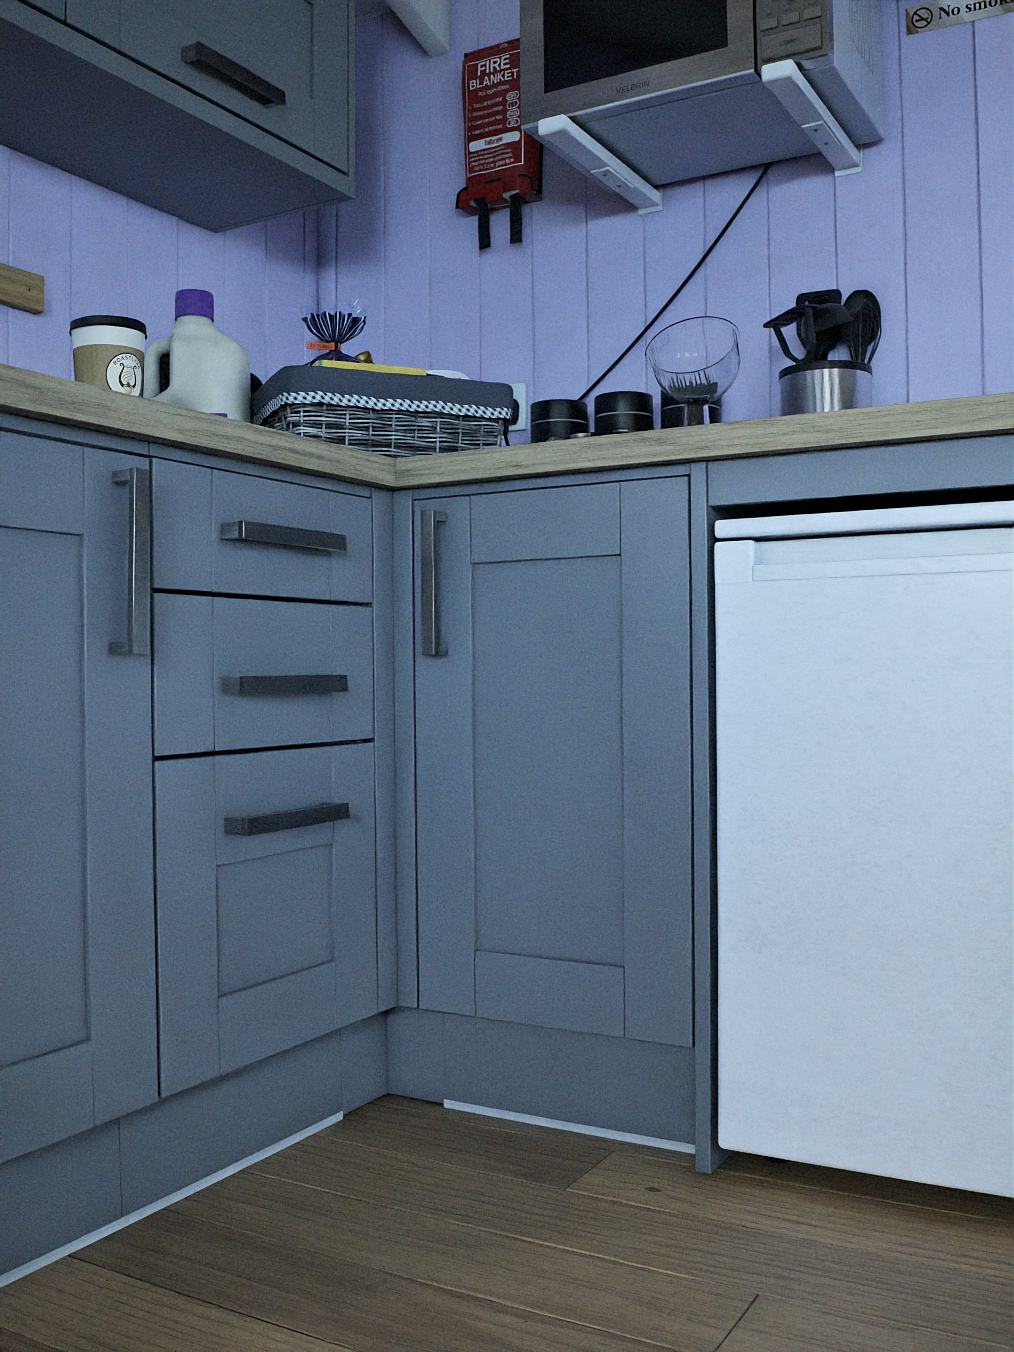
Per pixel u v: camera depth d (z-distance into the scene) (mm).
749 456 1483
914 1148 1389
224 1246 1332
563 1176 1518
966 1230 1346
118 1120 1378
